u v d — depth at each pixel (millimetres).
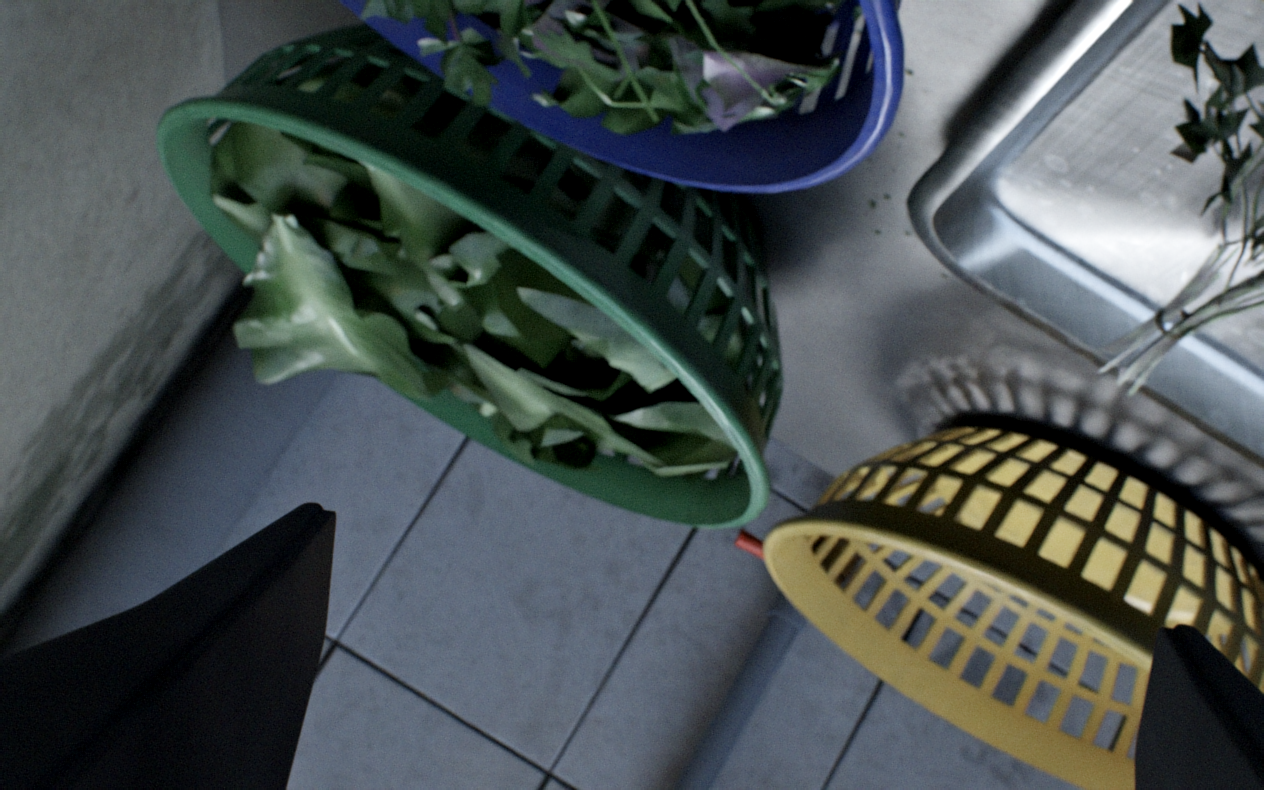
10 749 107
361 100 685
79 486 1331
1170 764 146
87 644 122
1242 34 513
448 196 655
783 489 1631
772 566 875
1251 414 674
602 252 675
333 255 784
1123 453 786
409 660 1538
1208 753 137
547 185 673
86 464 1310
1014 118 571
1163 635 153
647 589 1588
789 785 1572
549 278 697
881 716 1601
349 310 782
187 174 814
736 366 720
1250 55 476
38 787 103
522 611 1564
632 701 1564
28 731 109
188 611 130
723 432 764
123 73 887
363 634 1535
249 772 140
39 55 773
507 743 1537
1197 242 615
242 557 141
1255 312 634
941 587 1638
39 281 956
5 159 807
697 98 520
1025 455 837
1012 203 656
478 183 666
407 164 657
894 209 707
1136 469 793
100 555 1344
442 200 658
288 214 742
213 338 1469
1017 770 1612
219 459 1375
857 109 506
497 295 713
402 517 1563
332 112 684
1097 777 922
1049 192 637
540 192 671
